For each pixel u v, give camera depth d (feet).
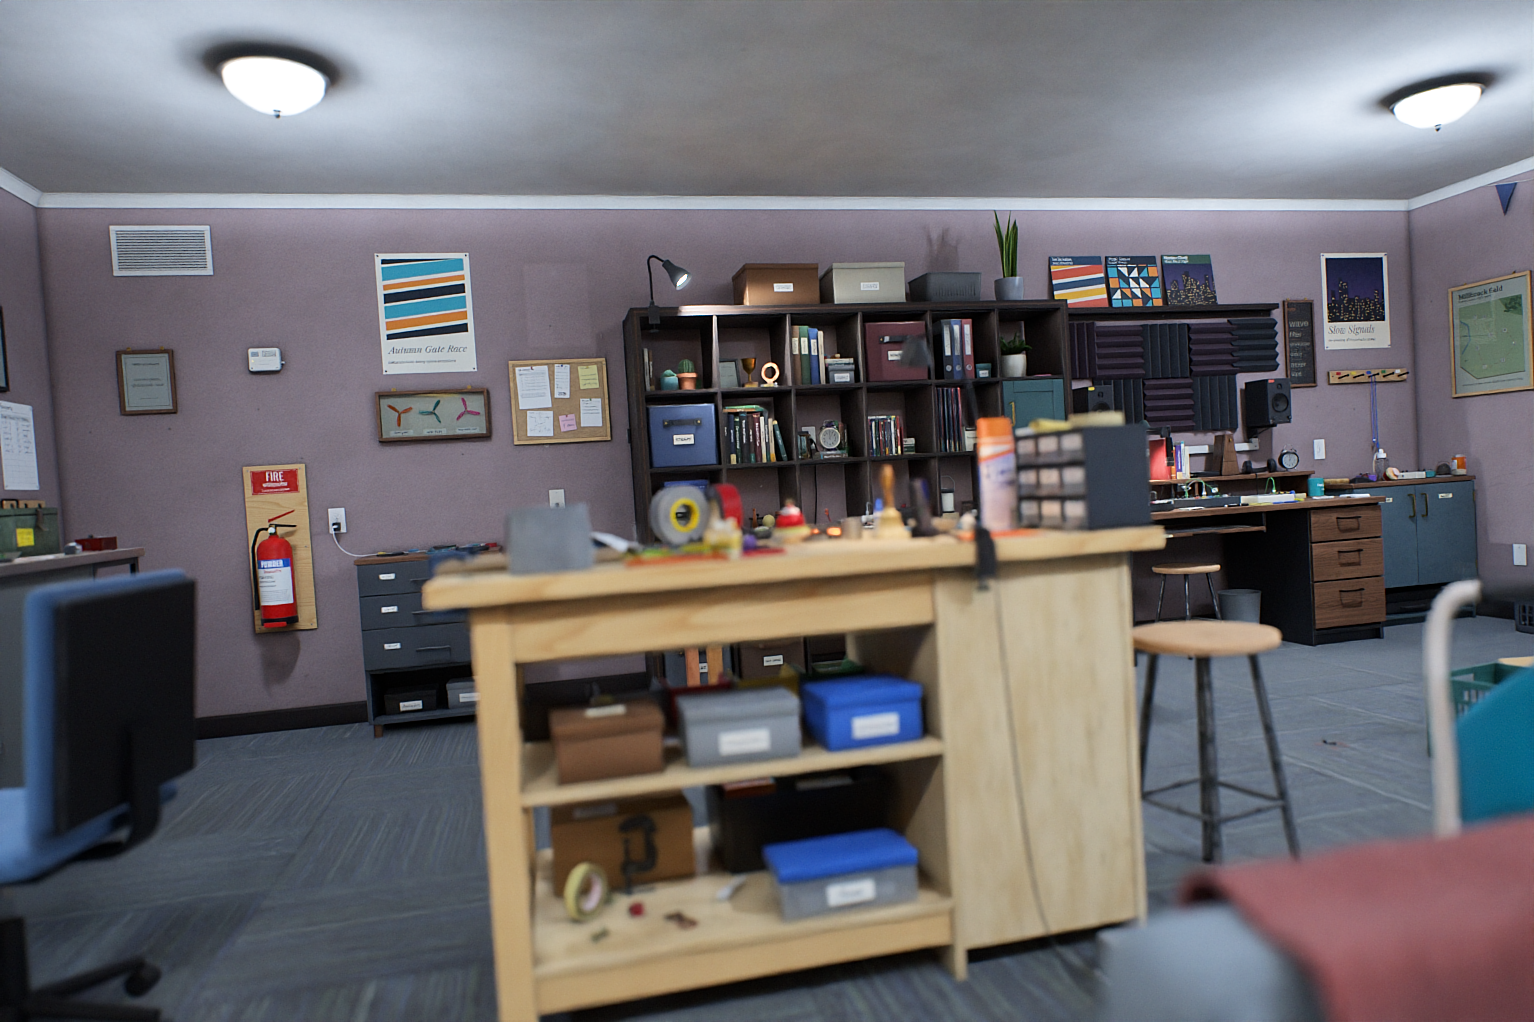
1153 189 17.407
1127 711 6.637
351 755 13.225
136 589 6.030
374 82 11.067
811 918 6.235
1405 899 2.794
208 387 14.689
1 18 9.189
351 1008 6.512
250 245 14.782
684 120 12.782
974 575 6.264
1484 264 17.981
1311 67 12.308
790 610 6.119
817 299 15.484
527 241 15.684
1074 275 17.769
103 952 7.600
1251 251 18.668
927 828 6.734
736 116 12.755
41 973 7.307
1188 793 9.683
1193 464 18.471
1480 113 14.435
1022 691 6.469
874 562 6.036
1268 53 11.795
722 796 7.828
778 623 6.103
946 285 16.022
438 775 11.985
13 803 6.363
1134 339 18.001
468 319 15.500
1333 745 10.958
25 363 13.546
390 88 11.252
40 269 14.147
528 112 12.199
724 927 6.183
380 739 14.037
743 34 10.450
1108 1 10.214
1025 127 13.836
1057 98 12.820
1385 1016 2.422
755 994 6.372
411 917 7.895
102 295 14.352
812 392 16.100
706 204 16.263
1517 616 16.654
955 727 6.367
